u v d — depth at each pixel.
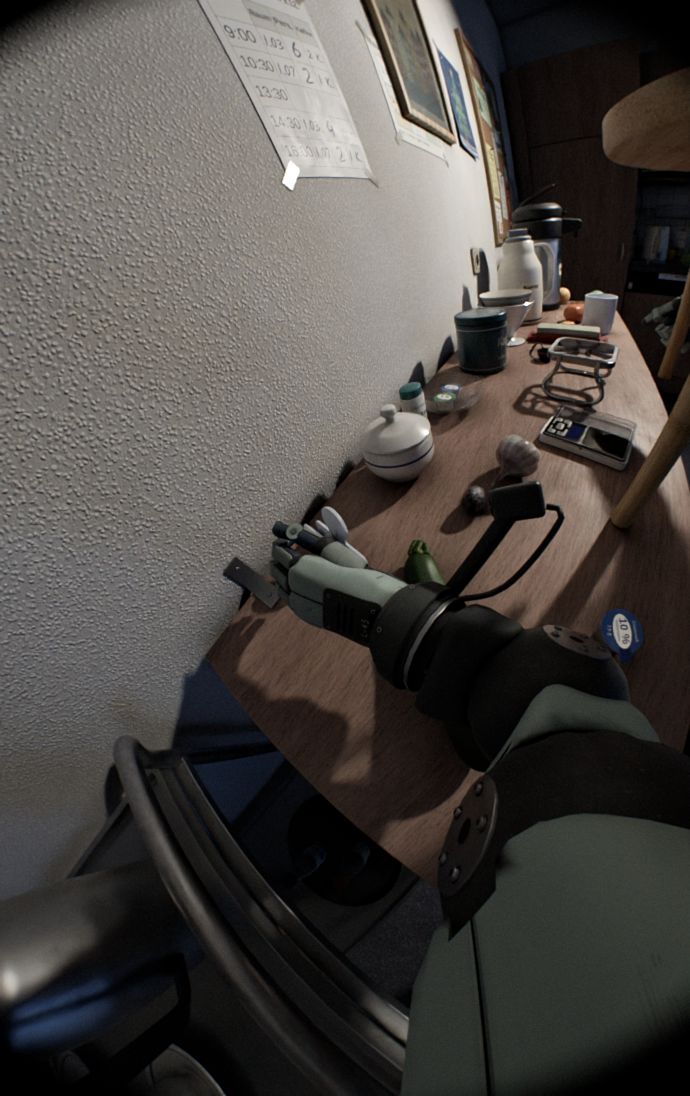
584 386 0.309
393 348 0.393
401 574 0.259
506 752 0.054
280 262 0.200
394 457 0.281
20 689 0.142
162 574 0.241
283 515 0.345
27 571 0.141
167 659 0.271
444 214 0.349
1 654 0.128
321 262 0.232
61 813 0.172
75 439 0.146
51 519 0.148
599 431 0.236
